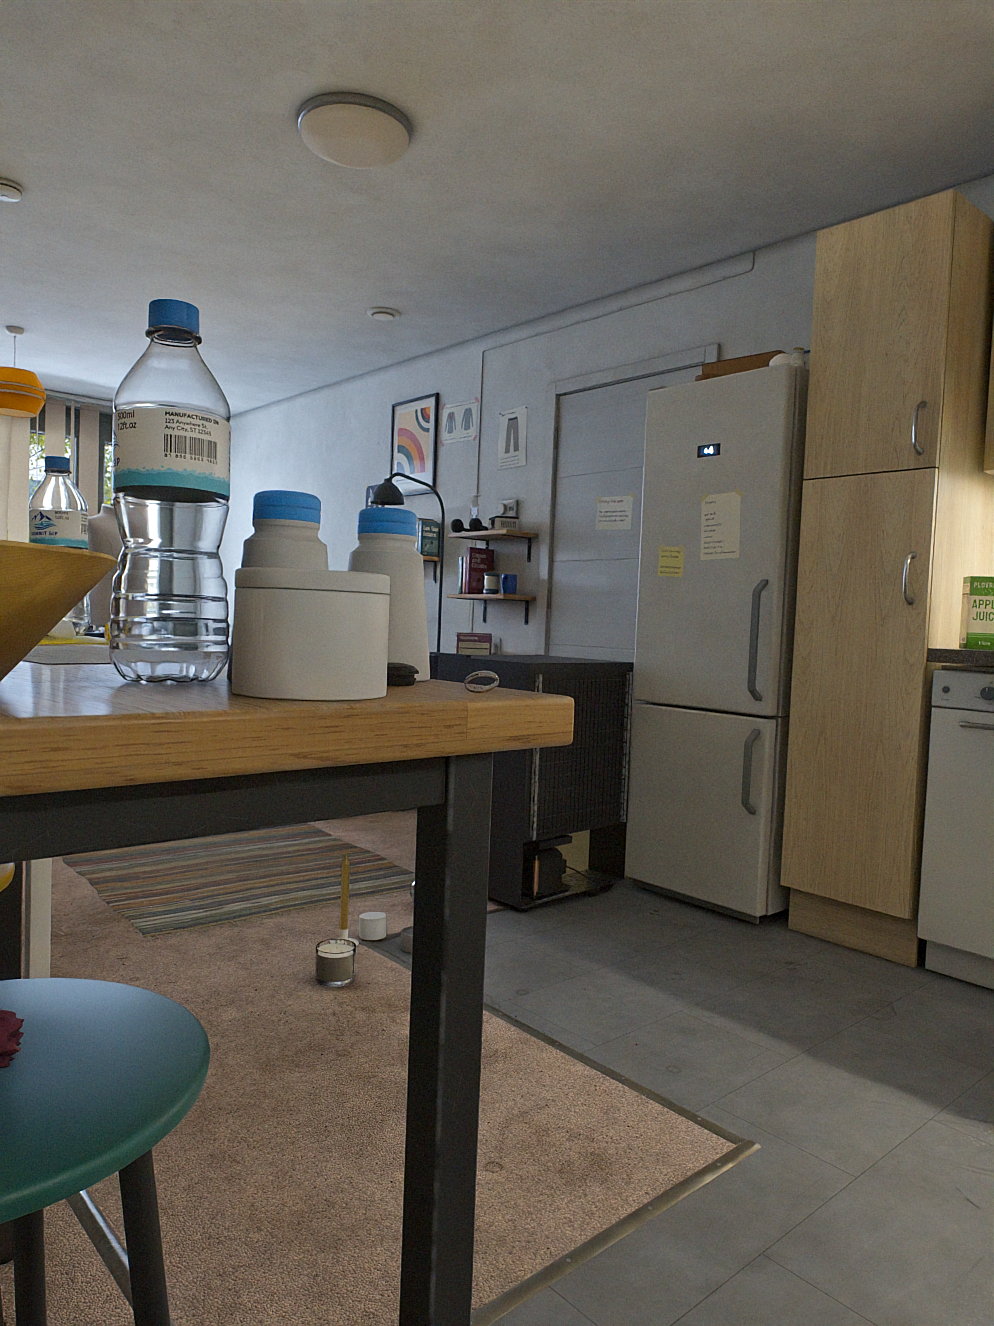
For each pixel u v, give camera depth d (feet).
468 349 15.825
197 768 1.189
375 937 8.498
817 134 8.801
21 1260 2.283
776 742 9.308
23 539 20.565
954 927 7.913
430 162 9.642
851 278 8.598
